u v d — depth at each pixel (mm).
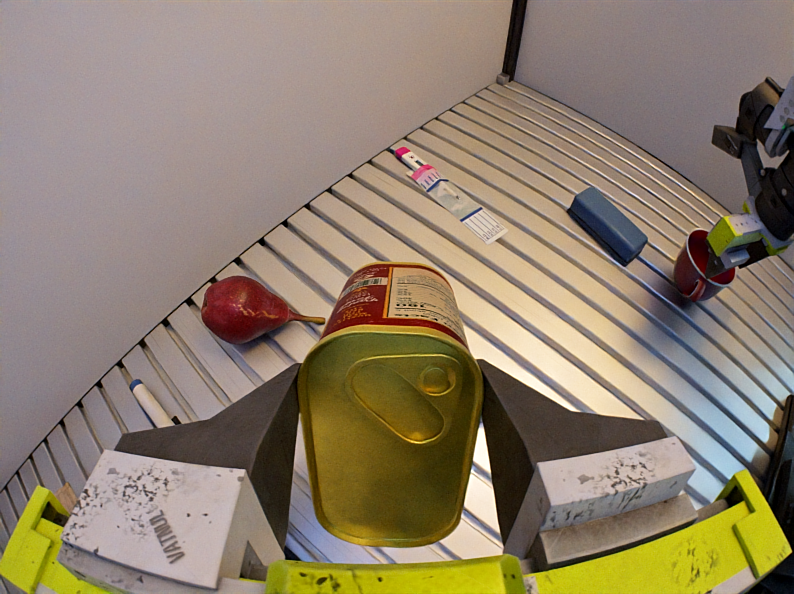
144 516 59
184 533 58
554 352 403
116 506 60
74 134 229
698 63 415
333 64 400
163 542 55
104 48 205
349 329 117
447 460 134
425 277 170
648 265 469
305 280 469
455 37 523
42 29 151
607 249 473
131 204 314
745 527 53
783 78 302
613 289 448
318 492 143
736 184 489
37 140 202
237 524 64
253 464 78
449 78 582
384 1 385
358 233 490
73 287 302
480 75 644
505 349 415
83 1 163
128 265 347
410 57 484
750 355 385
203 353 405
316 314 431
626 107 574
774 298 431
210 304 367
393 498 142
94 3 172
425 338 118
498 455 103
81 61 196
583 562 61
